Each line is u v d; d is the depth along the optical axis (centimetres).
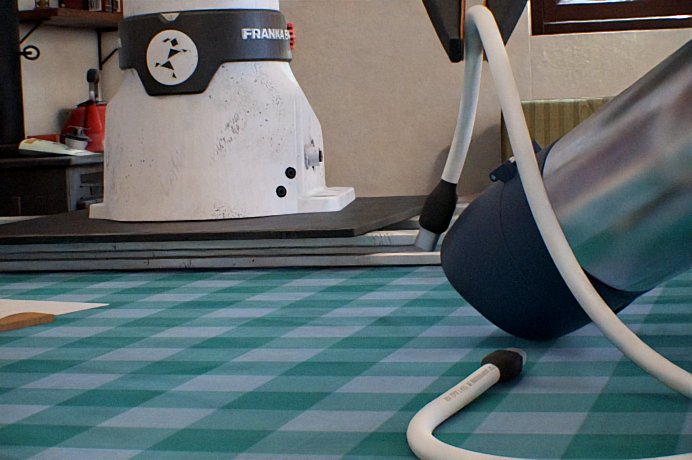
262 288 83.2
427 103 493.2
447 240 60.8
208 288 84.4
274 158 102.5
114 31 521.5
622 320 64.7
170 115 101.5
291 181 103.0
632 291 55.9
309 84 503.7
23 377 57.3
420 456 40.3
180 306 77.0
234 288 83.8
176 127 101.3
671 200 50.8
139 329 69.2
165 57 100.9
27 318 71.9
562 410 46.6
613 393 48.8
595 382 50.9
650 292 73.4
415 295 76.9
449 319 67.7
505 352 51.8
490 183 489.8
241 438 44.9
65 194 359.5
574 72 479.0
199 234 92.0
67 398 52.6
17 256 98.8
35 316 72.5
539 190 50.4
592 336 60.8
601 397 48.3
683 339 58.8
